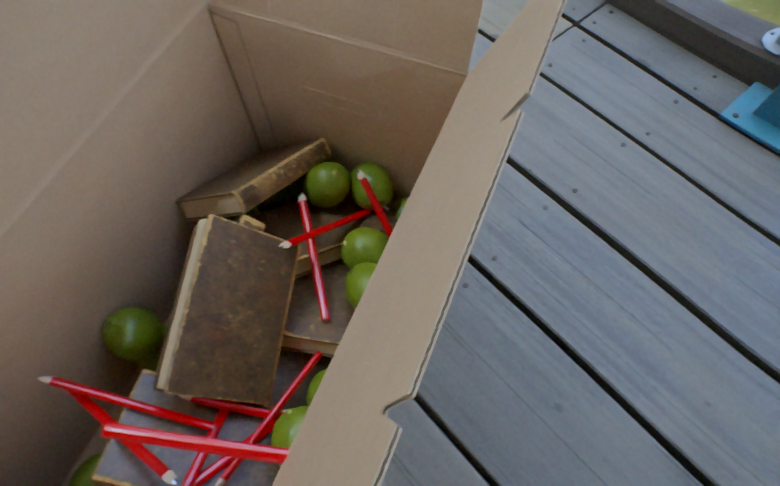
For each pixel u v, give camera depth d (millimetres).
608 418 643
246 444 340
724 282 729
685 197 800
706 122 872
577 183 816
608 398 655
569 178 821
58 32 439
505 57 383
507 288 734
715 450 623
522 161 840
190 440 339
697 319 705
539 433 636
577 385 664
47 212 461
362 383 270
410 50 514
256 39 588
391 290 319
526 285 734
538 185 829
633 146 850
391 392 223
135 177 556
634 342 691
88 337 569
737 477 609
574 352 689
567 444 629
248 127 739
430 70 522
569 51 960
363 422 236
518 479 612
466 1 462
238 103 694
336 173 657
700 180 815
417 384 209
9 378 485
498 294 726
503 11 1015
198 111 620
